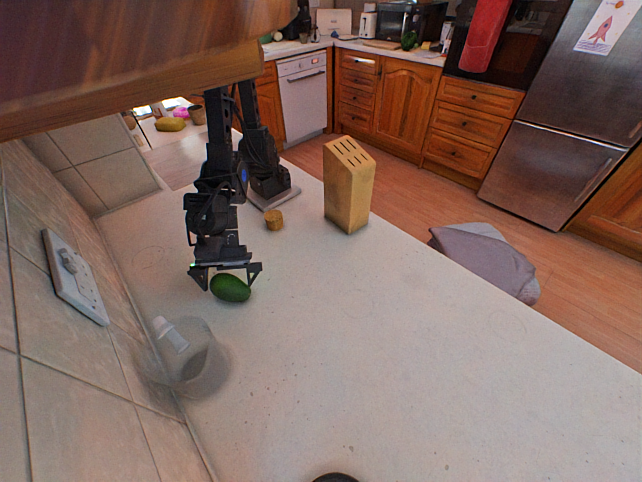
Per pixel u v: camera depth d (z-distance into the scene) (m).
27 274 0.267
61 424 0.186
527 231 1.953
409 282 0.591
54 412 0.187
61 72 0.062
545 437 0.394
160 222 0.752
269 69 2.253
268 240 0.692
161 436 0.312
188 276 0.617
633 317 1.470
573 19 1.334
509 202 2.016
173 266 0.639
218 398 0.440
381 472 0.371
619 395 0.429
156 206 0.804
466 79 1.894
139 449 0.255
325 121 2.999
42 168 0.595
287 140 2.774
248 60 0.281
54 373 0.212
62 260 0.334
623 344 1.369
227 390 0.448
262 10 0.110
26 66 0.057
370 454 0.385
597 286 1.614
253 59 0.284
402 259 0.637
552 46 1.435
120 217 0.772
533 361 0.468
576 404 0.422
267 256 0.654
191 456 0.354
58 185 0.633
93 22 0.063
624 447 0.384
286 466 0.378
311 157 2.786
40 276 0.288
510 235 1.929
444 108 2.095
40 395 0.185
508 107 1.783
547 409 0.418
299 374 0.463
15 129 0.195
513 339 0.496
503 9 1.495
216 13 0.088
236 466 0.379
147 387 0.363
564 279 1.654
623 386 0.438
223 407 0.431
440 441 0.394
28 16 0.055
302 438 0.400
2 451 0.140
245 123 0.635
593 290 1.595
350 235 0.698
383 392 0.440
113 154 0.725
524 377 0.451
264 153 0.667
